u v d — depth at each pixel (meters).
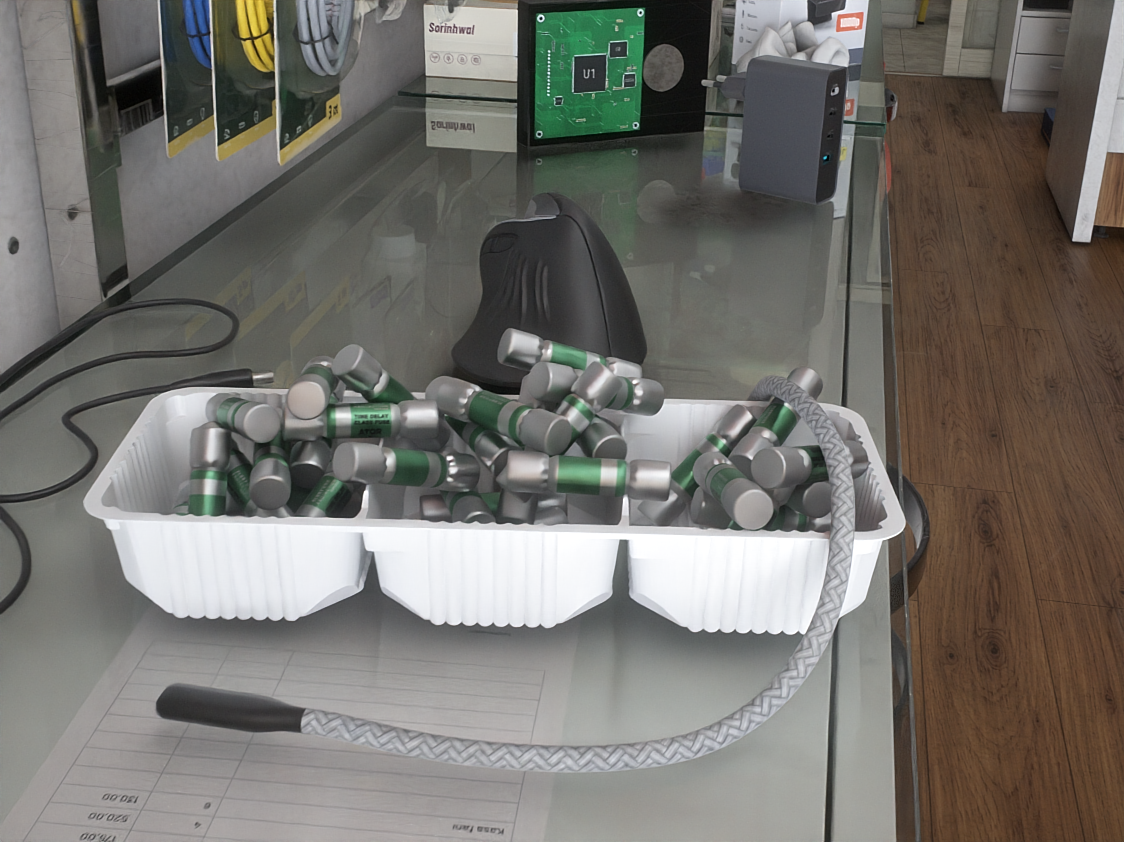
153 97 0.799
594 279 0.647
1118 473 2.789
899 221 4.286
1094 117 3.951
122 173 0.818
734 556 0.448
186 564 0.454
